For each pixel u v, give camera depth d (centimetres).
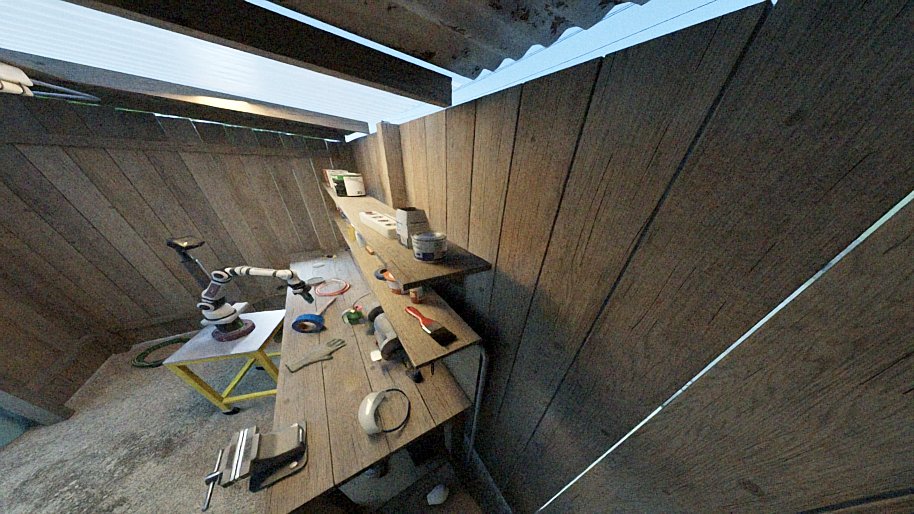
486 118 49.0
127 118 136.1
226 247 191.4
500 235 56.8
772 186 21.1
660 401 35.3
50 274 151.1
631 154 29.4
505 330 67.1
